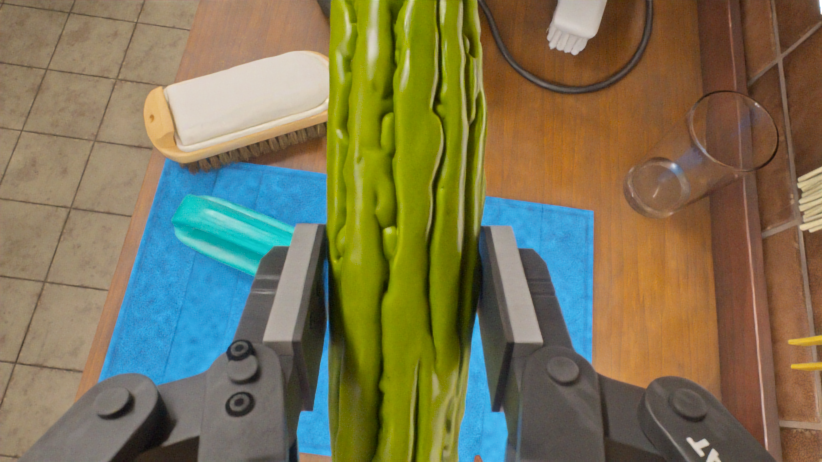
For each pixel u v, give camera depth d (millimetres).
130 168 1378
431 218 104
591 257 466
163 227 450
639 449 79
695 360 448
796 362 385
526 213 475
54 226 1317
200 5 529
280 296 97
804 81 416
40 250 1296
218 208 378
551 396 80
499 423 417
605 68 536
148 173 469
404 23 102
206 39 517
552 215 476
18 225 1312
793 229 407
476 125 111
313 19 532
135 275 436
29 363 1213
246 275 441
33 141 1384
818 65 403
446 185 104
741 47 492
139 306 428
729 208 462
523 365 91
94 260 1297
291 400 90
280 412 77
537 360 86
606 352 445
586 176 496
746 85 479
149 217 452
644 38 543
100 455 71
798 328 387
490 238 113
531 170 494
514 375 90
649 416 78
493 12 549
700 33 552
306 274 102
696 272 473
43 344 1228
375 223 104
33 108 1414
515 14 550
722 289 456
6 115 1403
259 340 94
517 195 485
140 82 1459
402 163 102
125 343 418
